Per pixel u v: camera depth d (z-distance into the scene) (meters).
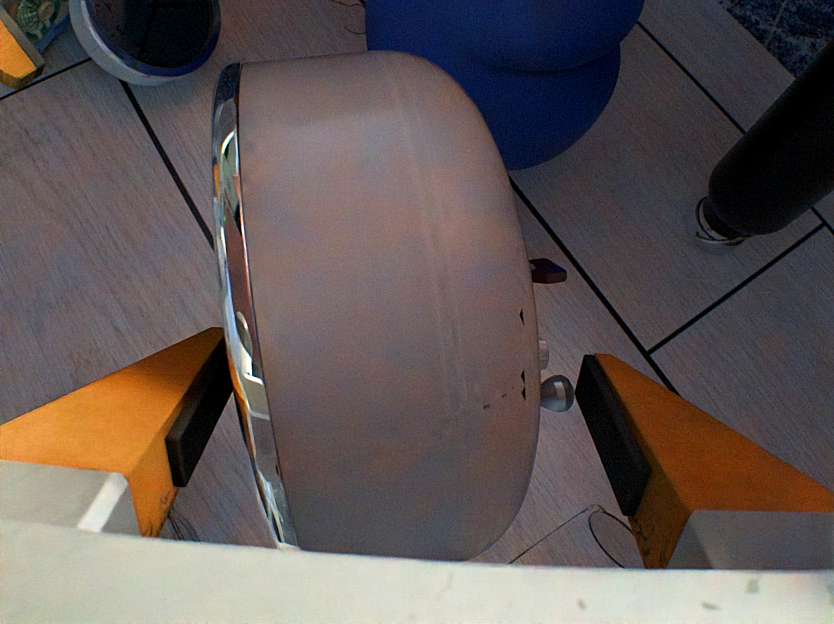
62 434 0.073
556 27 0.321
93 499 0.061
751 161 0.386
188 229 0.453
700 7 0.595
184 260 0.444
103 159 0.471
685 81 0.553
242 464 0.393
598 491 0.405
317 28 0.539
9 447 0.070
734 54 0.574
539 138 0.395
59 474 0.063
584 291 0.460
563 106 0.377
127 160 0.472
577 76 0.369
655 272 0.472
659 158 0.515
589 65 0.371
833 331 0.466
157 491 0.077
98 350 0.413
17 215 0.447
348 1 0.555
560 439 0.416
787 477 0.075
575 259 0.470
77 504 0.060
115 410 0.080
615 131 0.522
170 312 0.428
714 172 0.434
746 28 0.588
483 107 0.380
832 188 0.366
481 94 0.375
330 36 0.536
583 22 0.321
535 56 0.336
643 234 0.484
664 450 0.080
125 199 0.459
